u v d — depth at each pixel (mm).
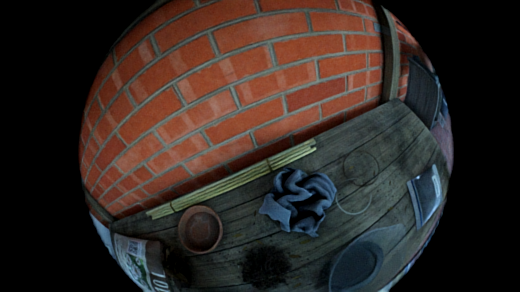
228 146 444
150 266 239
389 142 370
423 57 212
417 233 180
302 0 212
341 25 276
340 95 454
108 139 260
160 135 339
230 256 295
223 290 235
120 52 142
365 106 528
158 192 469
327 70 374
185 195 394
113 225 384
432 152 284
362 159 367
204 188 396
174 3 133
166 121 324
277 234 311
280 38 285
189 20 188
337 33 296
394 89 443
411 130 366
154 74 237
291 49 308
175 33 196
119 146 292
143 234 358
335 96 451
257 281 247
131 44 151
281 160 406
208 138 404
